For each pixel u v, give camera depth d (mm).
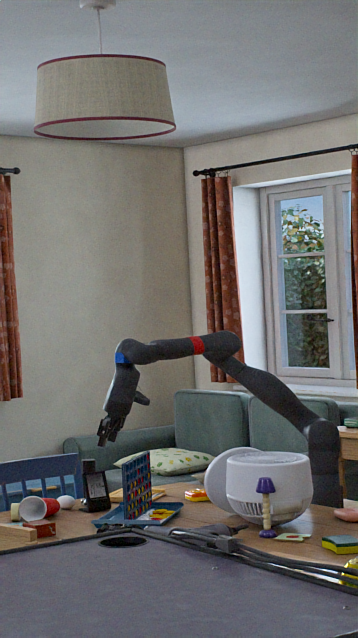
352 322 5741
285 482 2790
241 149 5935
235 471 2829
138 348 3098
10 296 5541
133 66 3014
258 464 2795
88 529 2920
